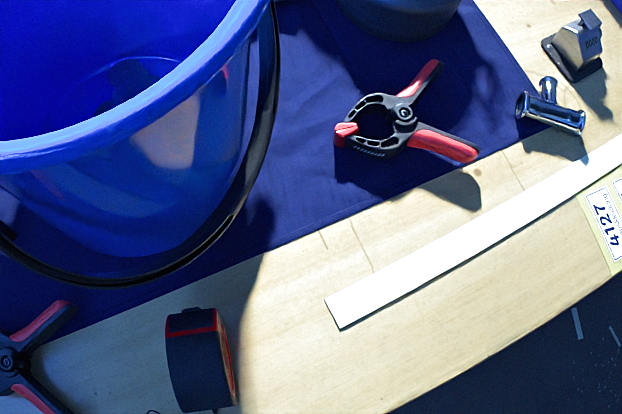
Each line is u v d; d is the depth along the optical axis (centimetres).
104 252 46.6
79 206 32.6
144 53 54.0
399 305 48.3
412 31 55.9
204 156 35.9
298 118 53.9
